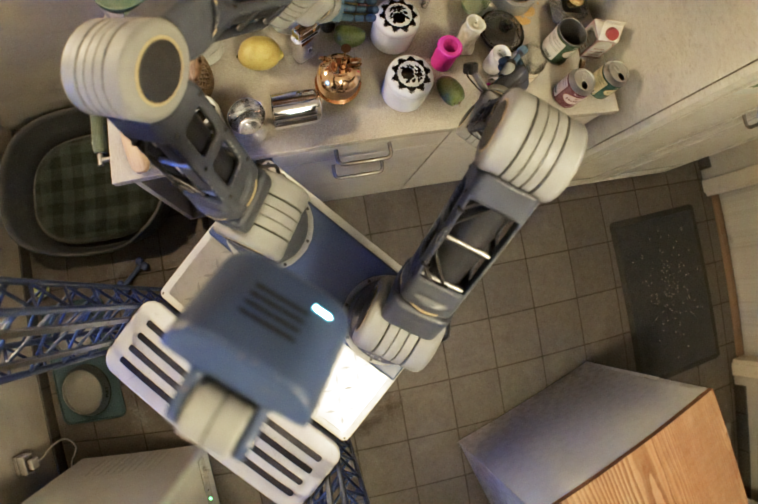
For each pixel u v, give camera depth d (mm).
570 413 1707
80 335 857
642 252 2163
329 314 318
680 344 2152
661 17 1005
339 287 952
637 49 1118
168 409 271
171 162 582
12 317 470
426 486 1959
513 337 2058
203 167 567
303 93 1049
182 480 1452
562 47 1125
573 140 515
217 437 269
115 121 491
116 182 1051
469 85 1171
